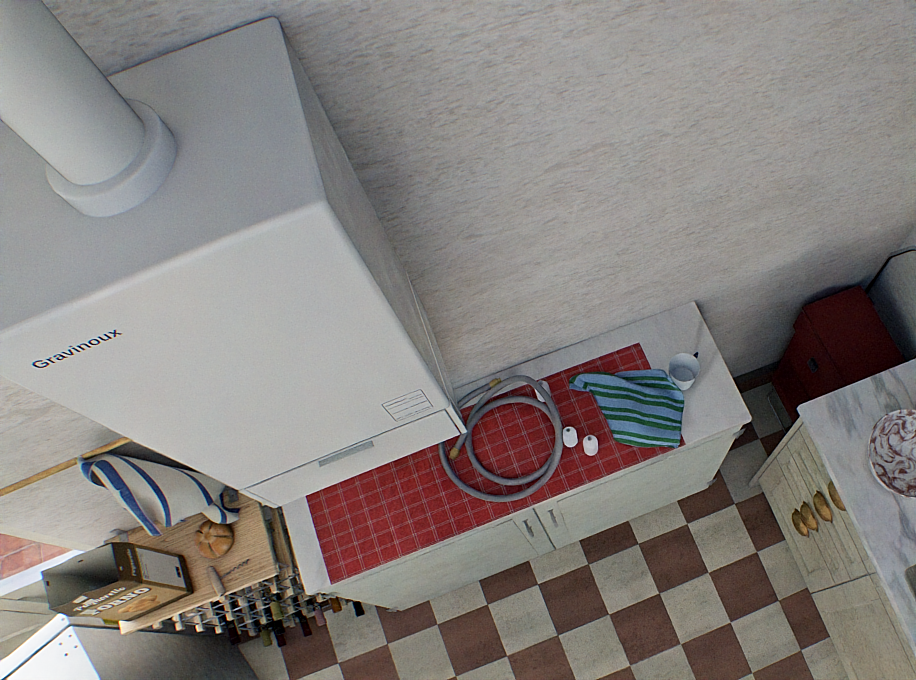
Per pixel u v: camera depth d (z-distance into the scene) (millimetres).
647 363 1811
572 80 973
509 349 1704
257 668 2383
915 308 2135
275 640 2415
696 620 2492
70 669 1559
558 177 1173
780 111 1231
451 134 978
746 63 1076
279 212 609
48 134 515
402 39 793
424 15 775
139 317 634
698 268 1705
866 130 1395
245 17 679
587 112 1050
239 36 674
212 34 679
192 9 644
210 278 633
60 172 565
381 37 778
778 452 2168
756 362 2592
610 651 2452
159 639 1935
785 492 2266
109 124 550
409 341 911
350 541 1655
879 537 1671
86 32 612
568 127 1065
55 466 1191
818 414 1756
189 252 596
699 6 927
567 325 1712
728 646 2469
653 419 1743
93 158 557
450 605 2478
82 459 1197
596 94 1020
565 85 977
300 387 892
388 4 741
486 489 1704
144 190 604
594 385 1767
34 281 583
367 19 747
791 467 2116
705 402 1787
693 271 1709
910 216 1894
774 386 2629
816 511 1956
